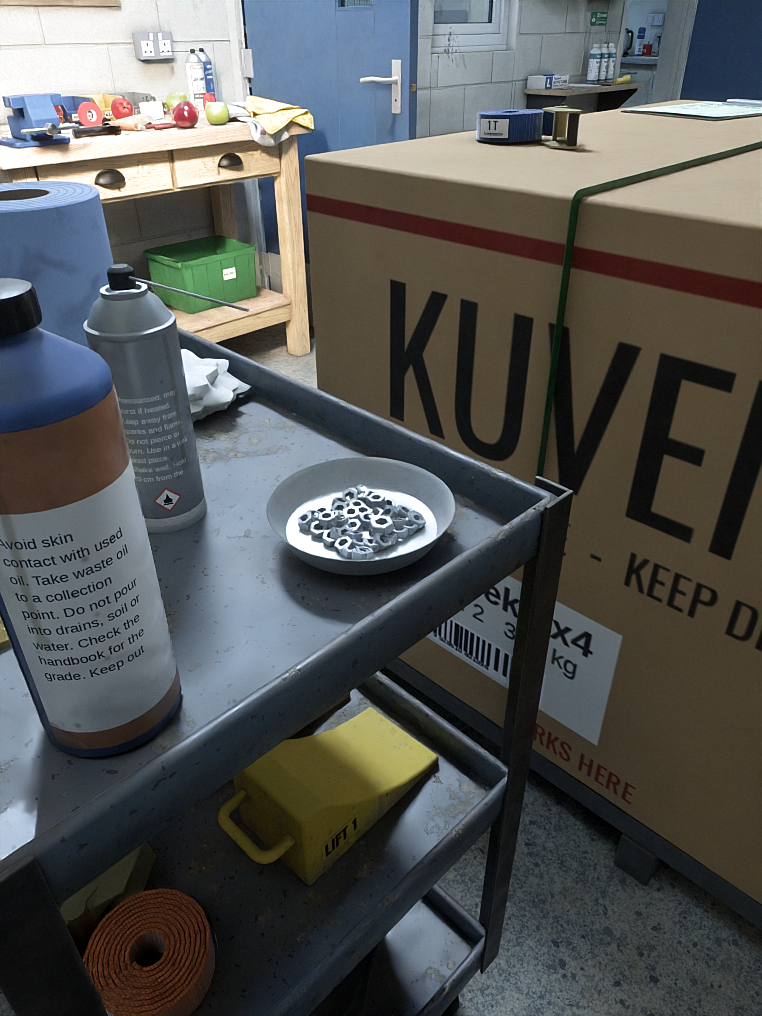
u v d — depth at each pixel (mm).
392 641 485
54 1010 379
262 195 3282
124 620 382
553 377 918
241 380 847
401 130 2575
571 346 890
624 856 1204
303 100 2867
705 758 1002
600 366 873
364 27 2519
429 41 3658
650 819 1130
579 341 880
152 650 408
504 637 1197
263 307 2910
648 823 1137
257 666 483
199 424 777
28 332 319
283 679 424
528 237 873
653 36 6940
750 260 713
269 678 474
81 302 812
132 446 566
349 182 1037
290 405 795
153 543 599
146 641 401
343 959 634
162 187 2426
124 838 373
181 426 576
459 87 3924
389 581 556
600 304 842
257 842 755
